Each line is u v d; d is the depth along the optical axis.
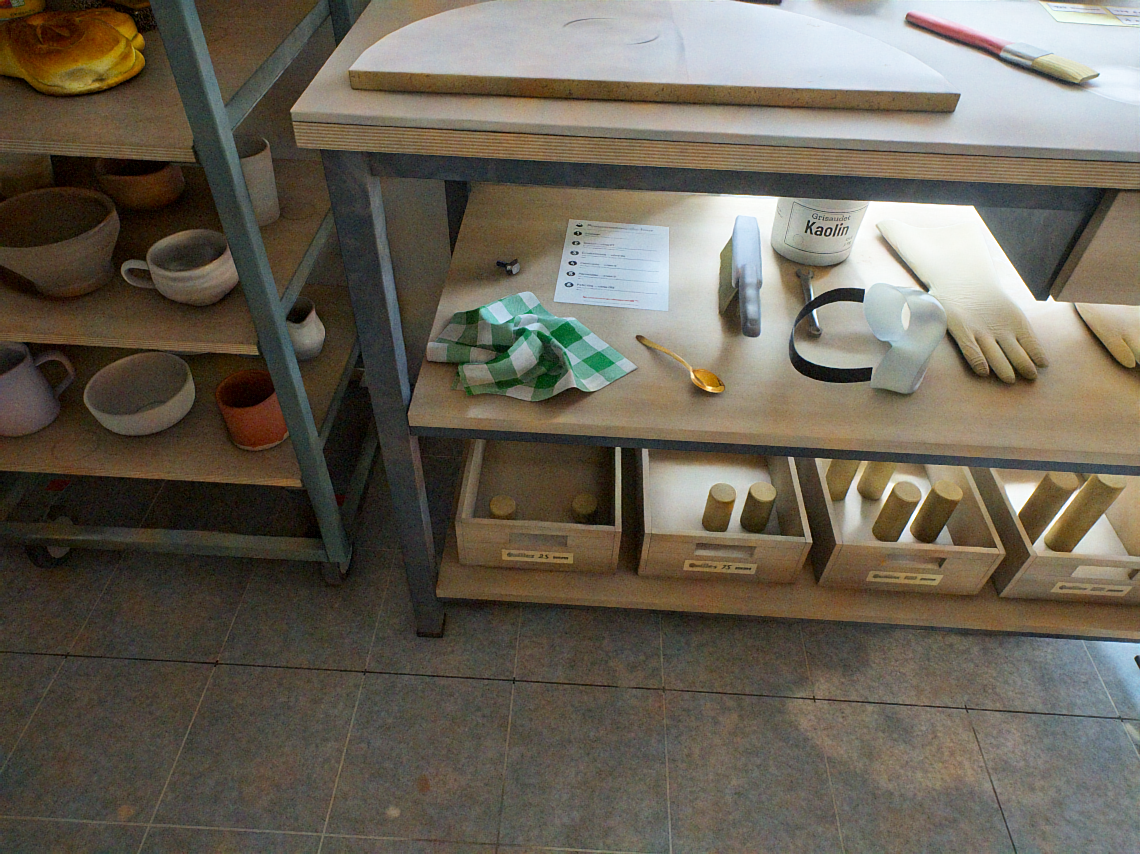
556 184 0.649
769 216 1.156
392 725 1.060
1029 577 1.051
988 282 1.007
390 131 0.595
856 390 0.877
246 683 1.098
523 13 0.719
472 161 0.638
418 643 1.150
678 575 1.088
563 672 1.124
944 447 0.824
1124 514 1.150
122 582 1.210
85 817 0.967
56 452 1.001
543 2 0.744
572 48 0.657
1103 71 0.695
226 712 1.067
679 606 1.066
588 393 0.860
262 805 0.982
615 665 1.134
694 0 0.763
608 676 1.122
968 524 1.101
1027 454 0.825
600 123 0.588
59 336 0.830
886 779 1.029
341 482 1.371
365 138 0.600
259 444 1.010
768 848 0.964
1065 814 1.006
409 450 0.869
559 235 1.099
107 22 0.750
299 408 0.883
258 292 0.770
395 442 0.860
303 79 1.144
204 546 1.085
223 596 1.198
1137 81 0.679
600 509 1.168
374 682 1.104
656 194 1.194
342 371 1.132
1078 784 1.034
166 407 0.982
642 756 1.040
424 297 1.411
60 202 0.902
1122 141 0.591
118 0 0.859
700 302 0.992
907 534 1.152
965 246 1.073
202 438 1.026
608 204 1.167
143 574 1.222
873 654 1.161
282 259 0.944
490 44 0.657
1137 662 1.161
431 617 1.119
